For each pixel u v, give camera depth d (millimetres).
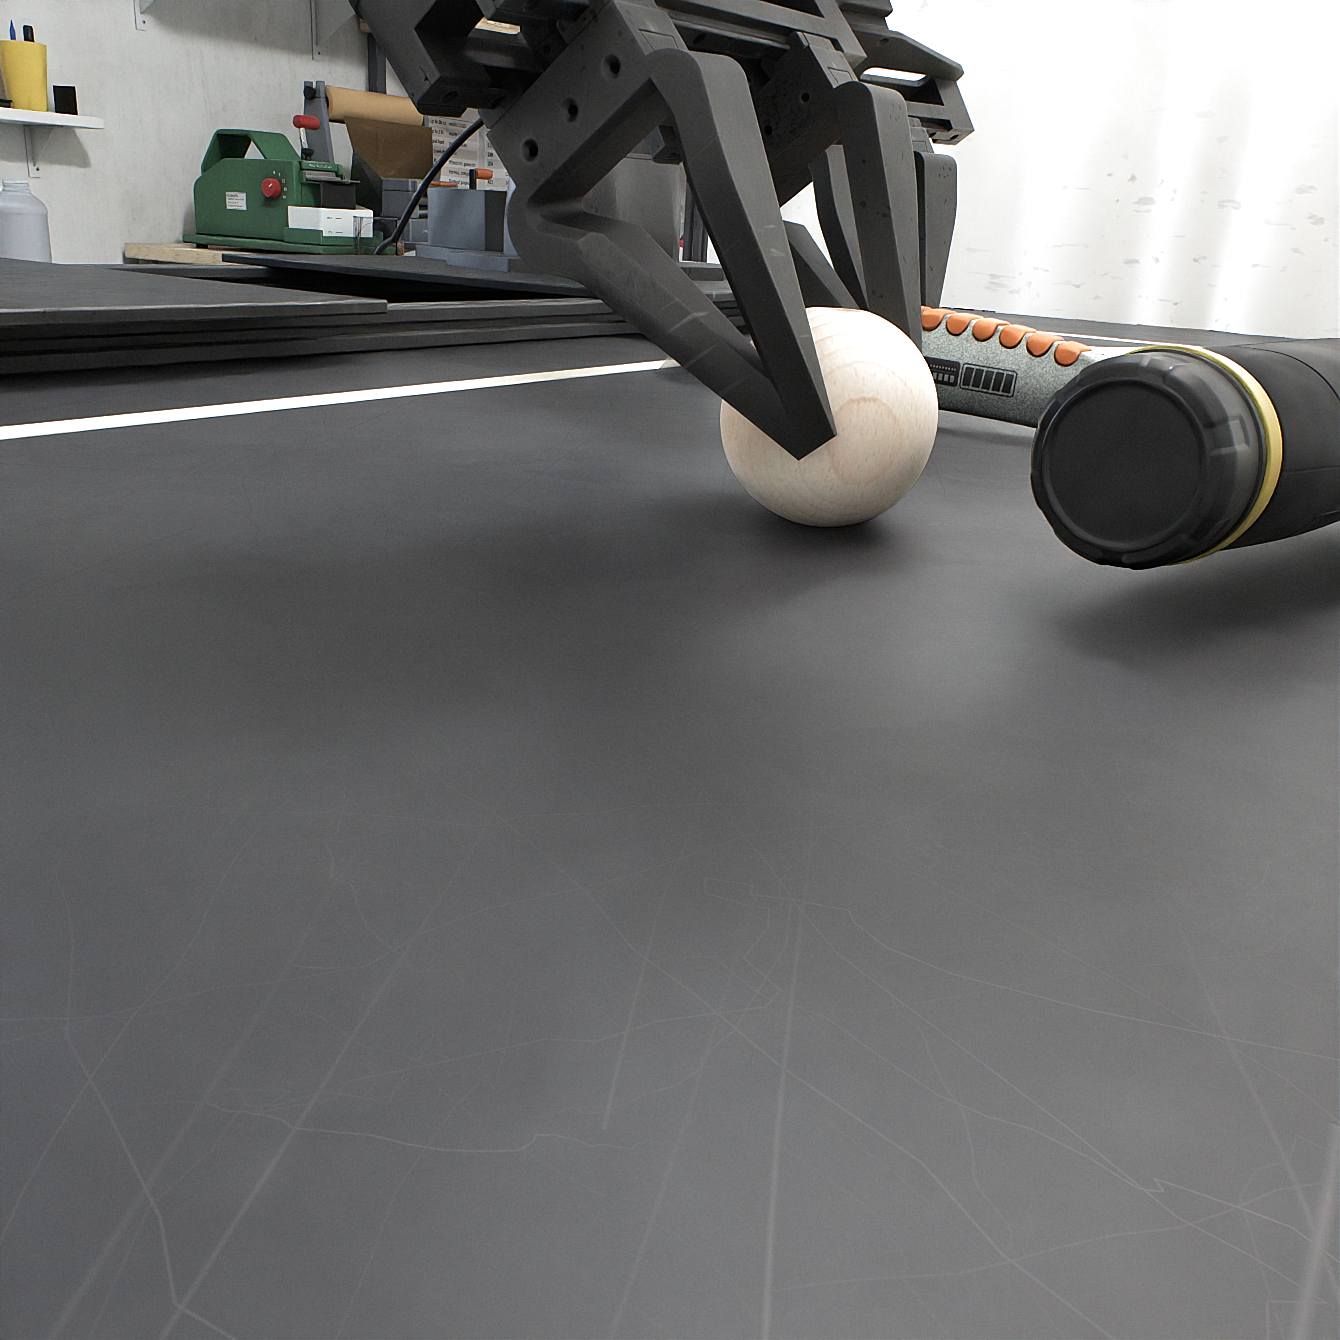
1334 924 131
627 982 115
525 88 248
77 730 161
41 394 419
